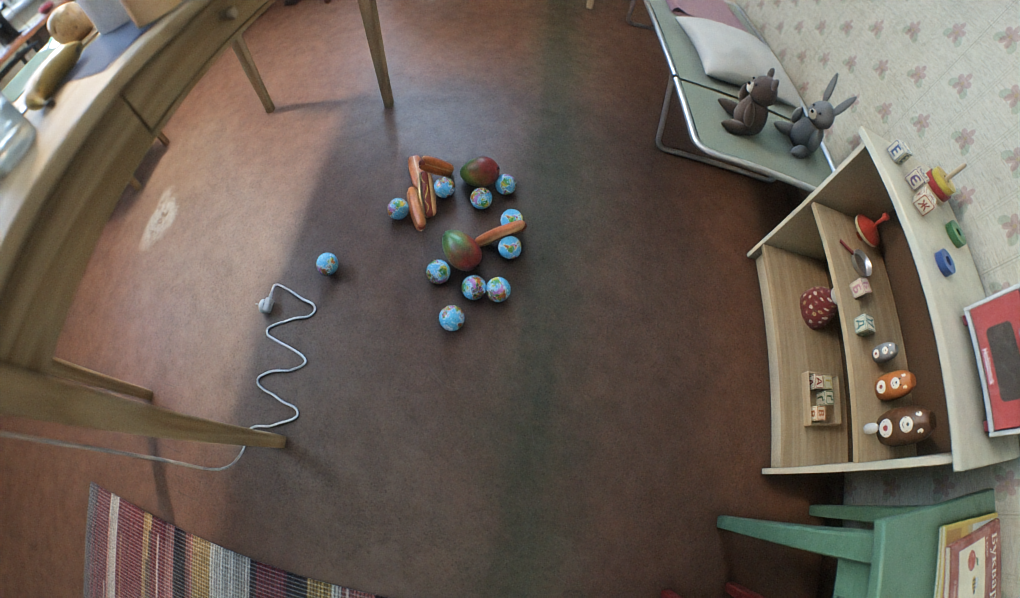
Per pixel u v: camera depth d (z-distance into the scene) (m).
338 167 1.135
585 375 0.927
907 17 0.482
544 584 0.745
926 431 0.423
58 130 0.198
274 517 0.764
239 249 1.021
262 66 1.390
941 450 0.455
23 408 0.190
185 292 0.964
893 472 0.593
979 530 0.258
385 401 0.887
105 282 0.965
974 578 0.228
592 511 0.811
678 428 0.884
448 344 0.943
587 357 0.943
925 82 0.491
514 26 1.491
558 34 1.479
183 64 0.347
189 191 1.108
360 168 1.134
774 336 0.938
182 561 0.678
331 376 0.901
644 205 1.119
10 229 0.157
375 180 1.116
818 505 0.764
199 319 0.935
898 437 0.481
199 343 0.910
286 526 0.759
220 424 0.574
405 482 0.822
